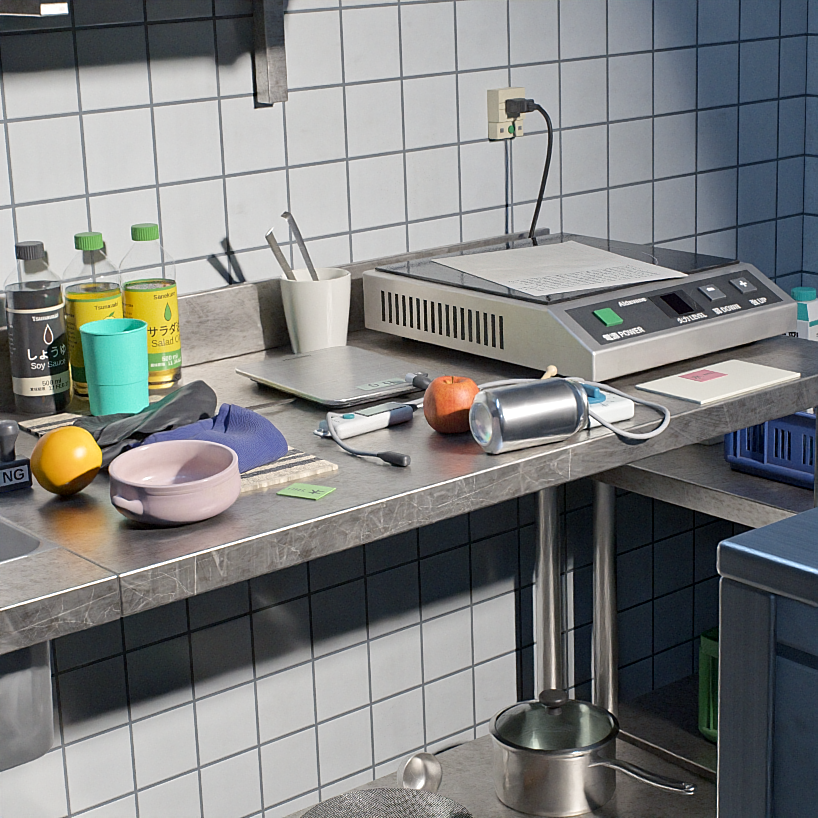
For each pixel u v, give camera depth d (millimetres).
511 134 2558
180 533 1652
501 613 2748
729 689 564
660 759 2616
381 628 2598
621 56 2696
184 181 2253
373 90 2414
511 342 2154
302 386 2078
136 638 2332
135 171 2206
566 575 2824
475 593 2705
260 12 2253
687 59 2787
